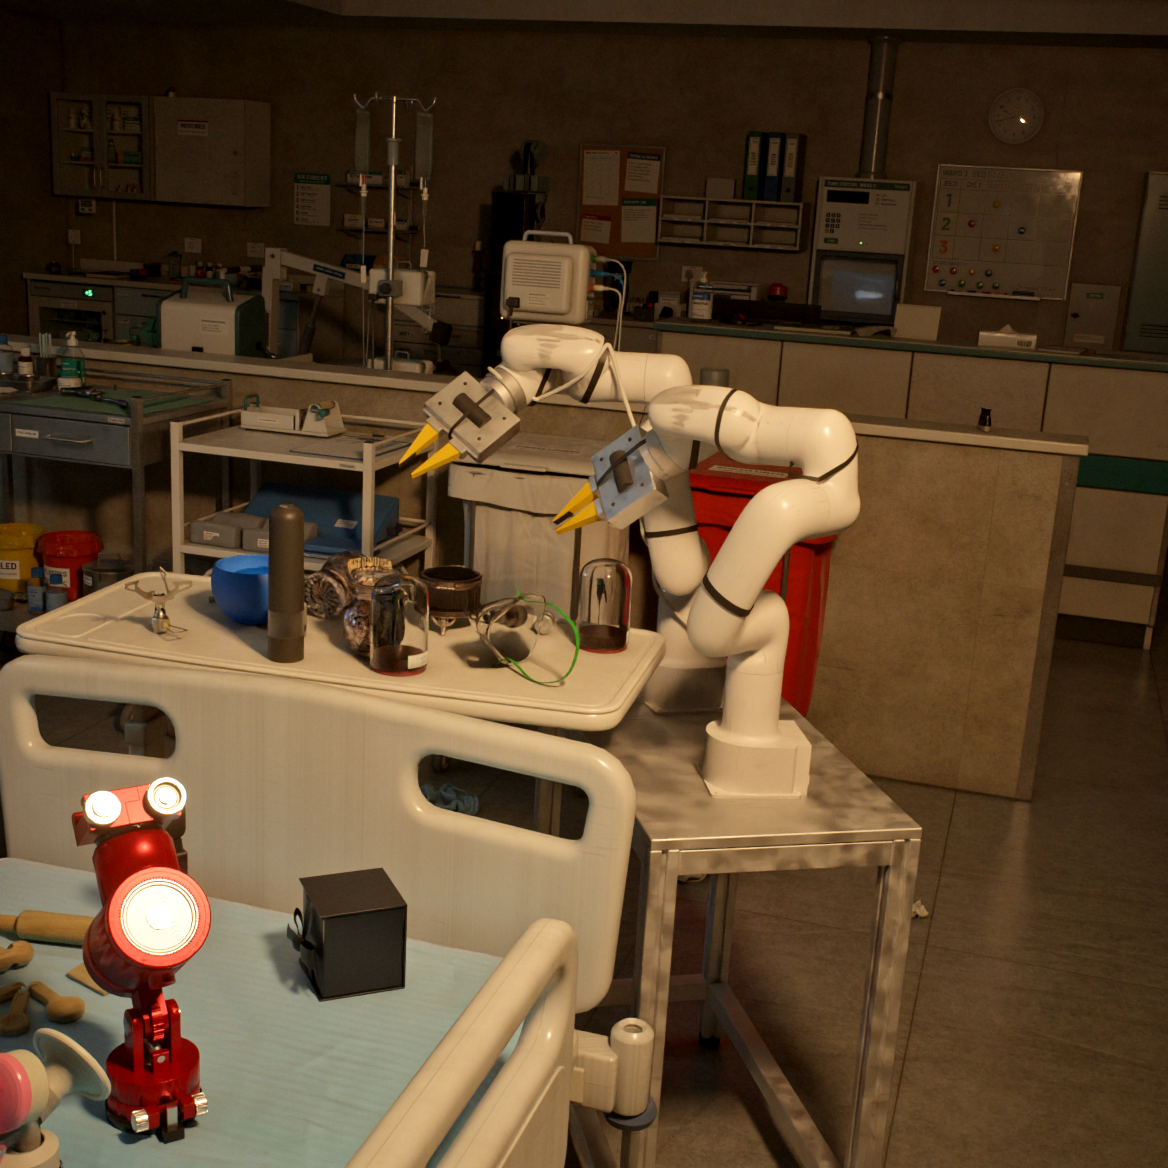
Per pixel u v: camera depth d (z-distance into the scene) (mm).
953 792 4223
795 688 3866
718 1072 2805
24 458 4917
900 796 4173
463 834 1940
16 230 9203
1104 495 5628
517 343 2341
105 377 4754
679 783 2156
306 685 1973
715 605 1987
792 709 2499
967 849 3850
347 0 8156
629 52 8362
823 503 1936
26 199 9254
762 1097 2734
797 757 2120
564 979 1529
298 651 2101
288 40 8938
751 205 8349
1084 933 3433
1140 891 3665
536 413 4352
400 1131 1165
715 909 2804
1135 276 7442
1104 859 3837
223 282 4920
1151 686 5293
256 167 8997
